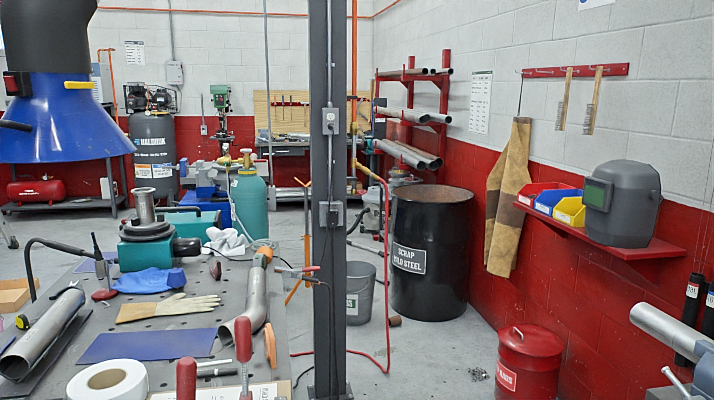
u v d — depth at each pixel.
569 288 2.293
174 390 1.082
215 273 1.674
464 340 2.962
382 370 2.614
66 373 1.143
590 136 2.101
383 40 5.607
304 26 5.909
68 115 0.972
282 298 1.553
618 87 1.924
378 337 2.988
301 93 6.077
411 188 3.506
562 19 2.263
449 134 3.711
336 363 2.252
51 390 1.079
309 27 1.960
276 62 5.946
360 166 2.172
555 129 2.205
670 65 1.674
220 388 1.084
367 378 2.570
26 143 0.928
